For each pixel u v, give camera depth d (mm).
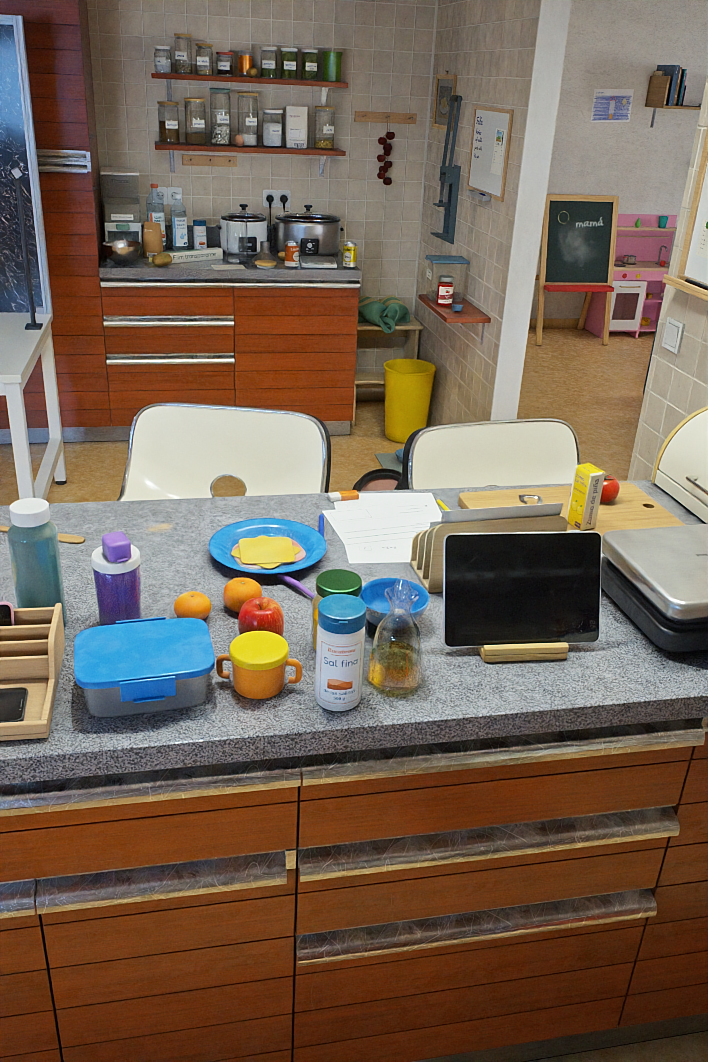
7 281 3631
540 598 1365
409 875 1362
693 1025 1784
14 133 3401
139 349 4248
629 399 5484
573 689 1298
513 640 1366
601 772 1343
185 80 4317
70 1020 1360
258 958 1380
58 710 1203
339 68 4304
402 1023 1520
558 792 1345
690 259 2369
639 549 1484
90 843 1214
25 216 3535
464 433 2315
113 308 4142
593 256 6436
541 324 6481
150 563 1570
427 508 1824
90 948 1301
